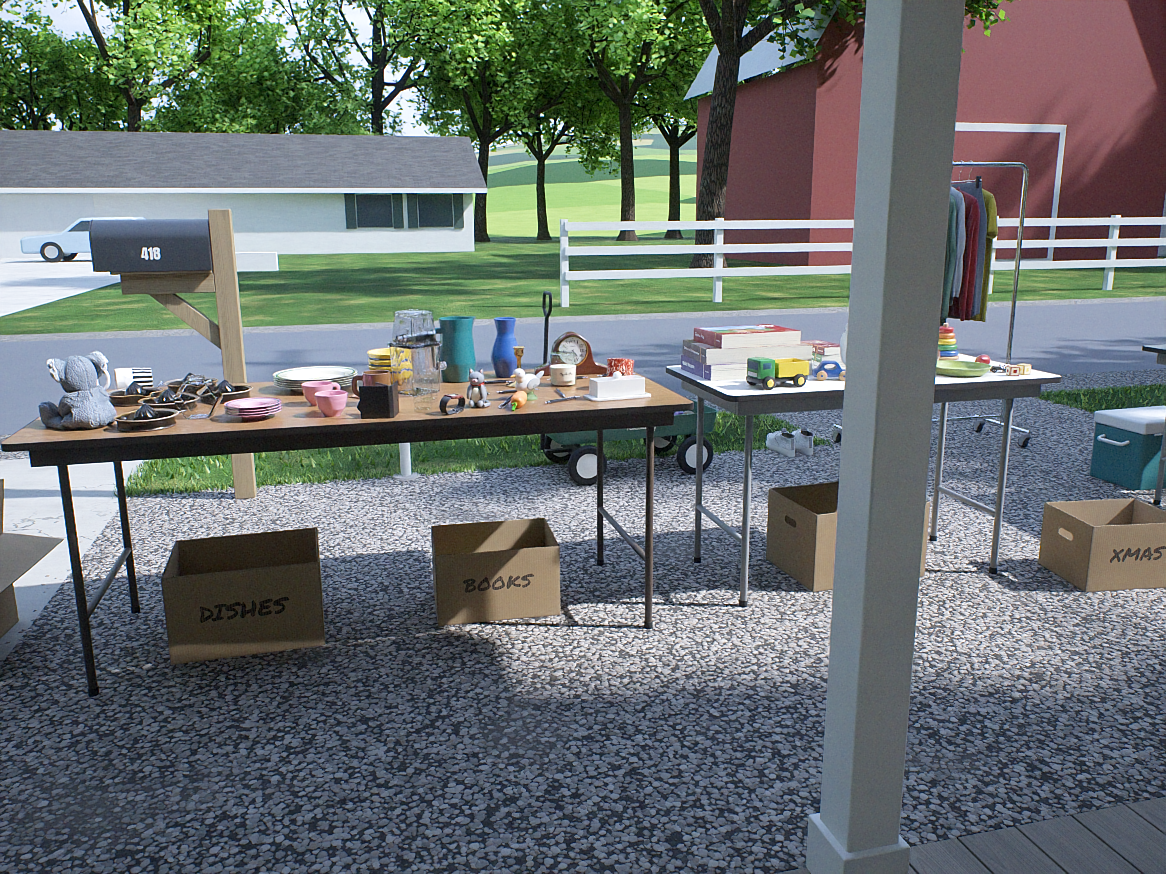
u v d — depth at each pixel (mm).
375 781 2157
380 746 2299
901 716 1686
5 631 2938
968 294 4870
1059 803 2060
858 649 1639
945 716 2420
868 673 1647
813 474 4691
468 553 2939
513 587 2996
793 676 2635
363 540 3772
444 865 1875
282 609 2784
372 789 2127
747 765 2210
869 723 1671
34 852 1922
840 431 5292
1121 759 2224
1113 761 2216
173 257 4008
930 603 3124
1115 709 2449
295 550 3091
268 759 2247
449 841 1947
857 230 1556
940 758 2233
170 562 2809
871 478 1564
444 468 4848
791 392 2885
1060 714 2426
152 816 2035
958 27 1425
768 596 3191
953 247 4750
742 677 2630
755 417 6027
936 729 2359
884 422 1543
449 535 3223
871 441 1556
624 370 2910
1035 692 2538
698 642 2850
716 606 3112
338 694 2552
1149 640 2843
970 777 2155
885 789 1714
